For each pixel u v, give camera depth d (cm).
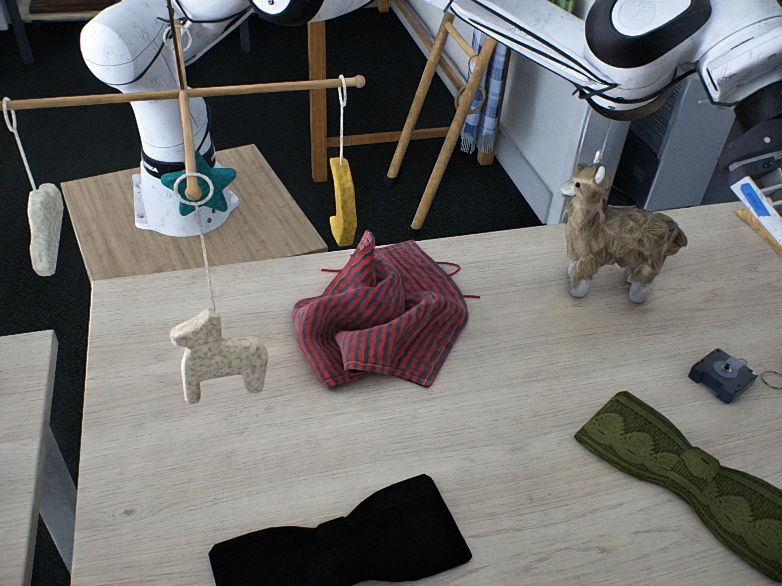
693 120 247.3
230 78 343.8
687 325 94.3
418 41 380.8
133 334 88.6
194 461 75.2
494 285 98.6
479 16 81.3
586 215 89.5
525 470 76.1
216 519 70.3
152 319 90.7
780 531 70.6
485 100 233.0
